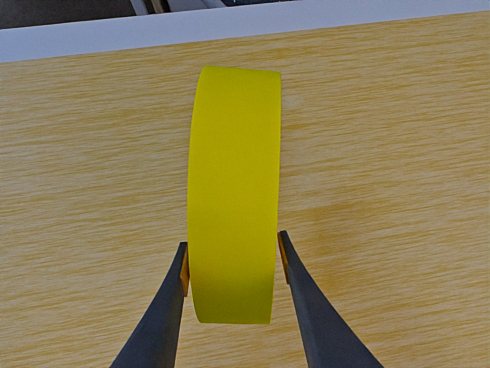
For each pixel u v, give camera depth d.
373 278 0.599
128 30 0.671
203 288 0.189
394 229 0.620
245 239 0.178
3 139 0.608
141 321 0.146
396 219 0.624
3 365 0.533
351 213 0.621
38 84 0.634
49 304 0.556
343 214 0.620
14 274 0.562
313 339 0.132
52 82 0.636
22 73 0.636
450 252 0.618
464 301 0.601
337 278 0.595
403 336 0.582
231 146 0.174
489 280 0.612
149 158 0.618
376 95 0.675
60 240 0.578
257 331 0.568
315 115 0.657
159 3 1.223
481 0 0.743
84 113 0.628
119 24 0.673
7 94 0.626
